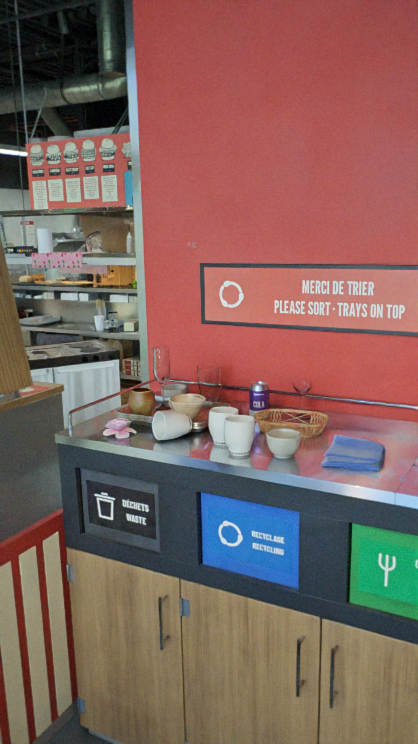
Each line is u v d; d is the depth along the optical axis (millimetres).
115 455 1925
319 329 2135
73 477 2029
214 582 1849
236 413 1860
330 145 2003
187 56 2166
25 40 7332
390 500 1529
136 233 2413
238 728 1924
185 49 2164
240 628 1839
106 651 2128
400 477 1610
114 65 5663
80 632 2169
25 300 6327
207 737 1992
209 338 2360
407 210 1936
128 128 6814
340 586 1655
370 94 1915
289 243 2135
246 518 1773
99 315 5781
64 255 5963
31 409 3427
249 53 2063
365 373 2106
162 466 1849
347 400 2127
